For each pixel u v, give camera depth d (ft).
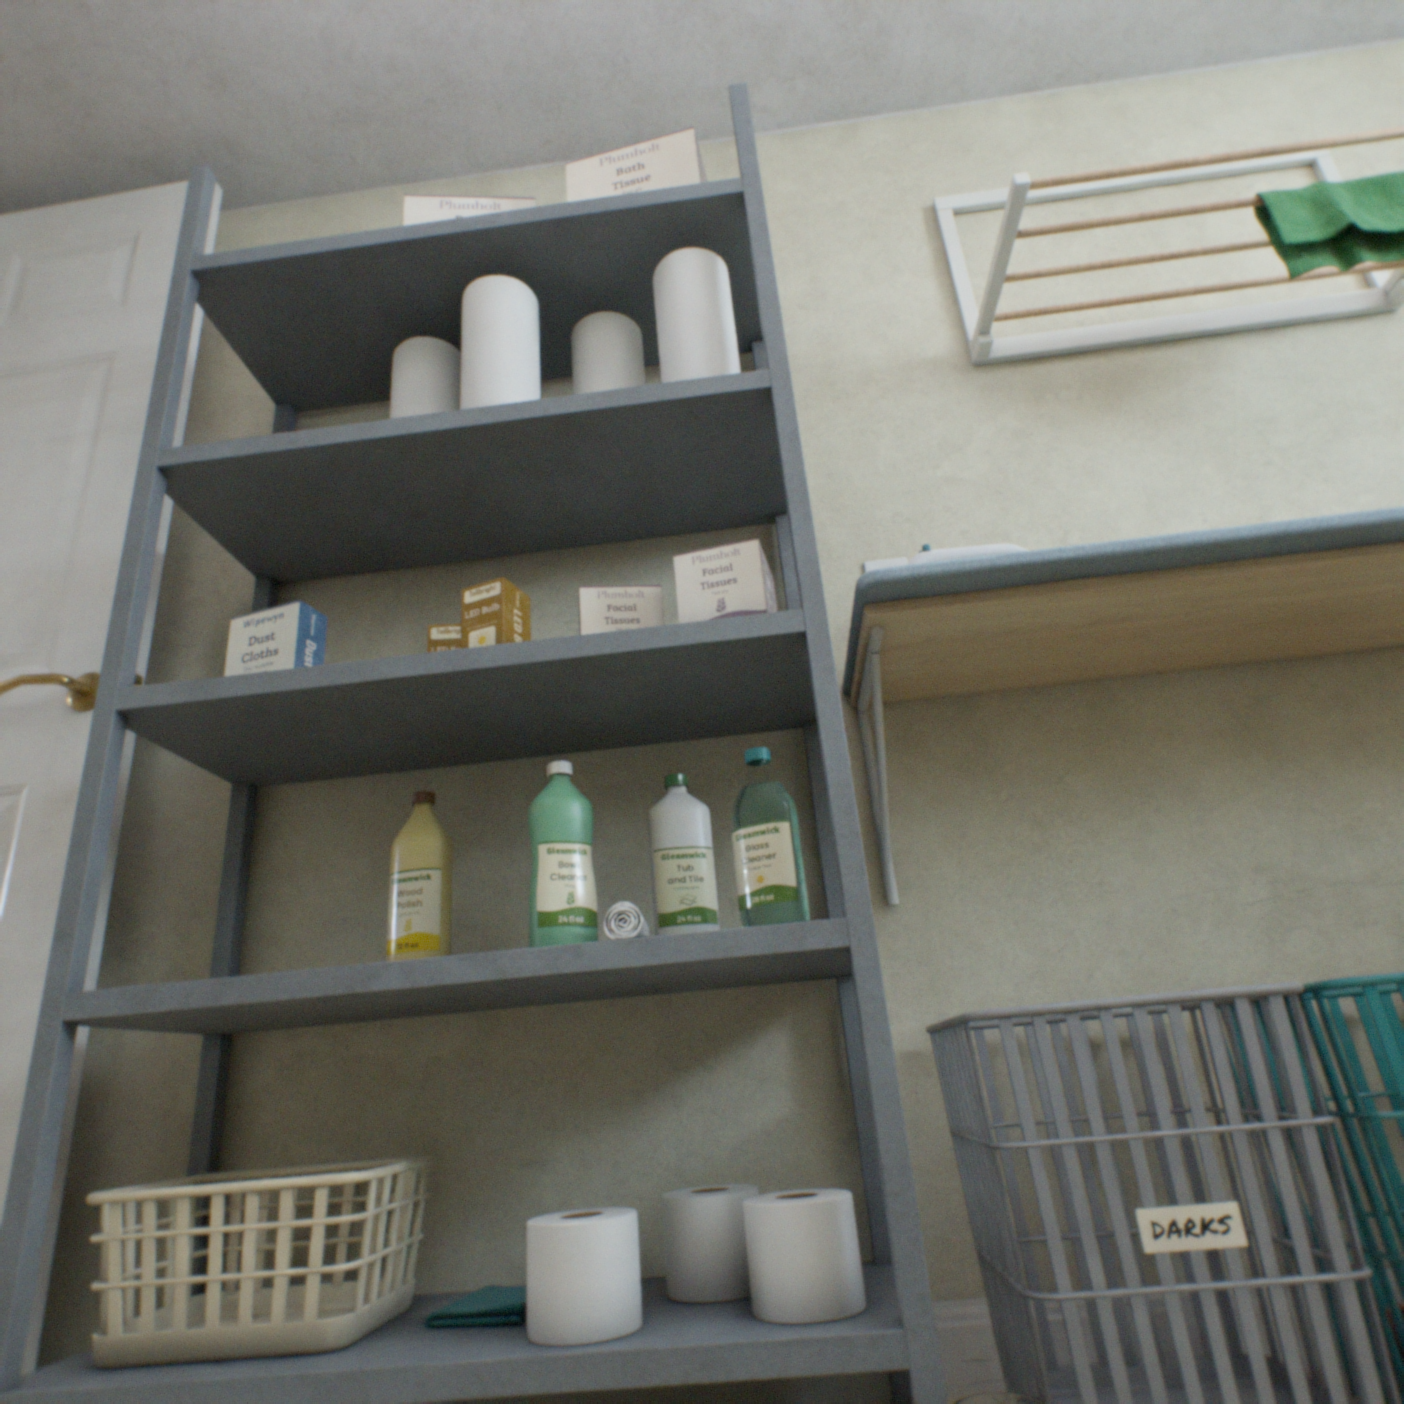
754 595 3.799
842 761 3.370
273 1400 2.798
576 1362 2.760
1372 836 4.197
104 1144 4.226
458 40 5.572
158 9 5.288
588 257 4.777
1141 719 4.502
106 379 5.354
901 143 6.104
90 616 4.719
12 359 5.494
